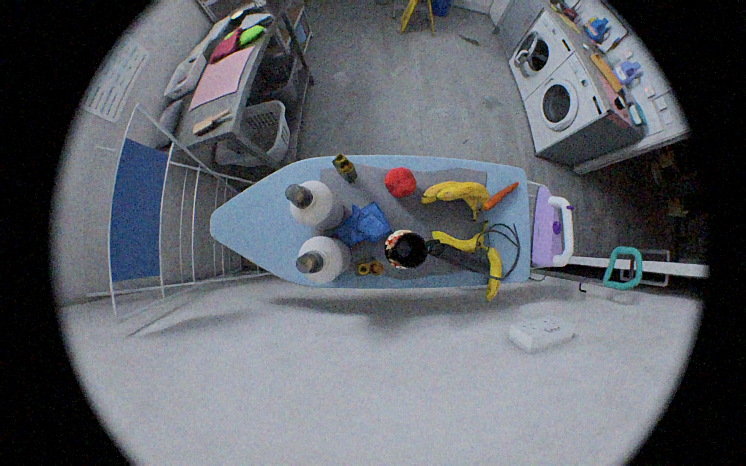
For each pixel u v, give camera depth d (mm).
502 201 556
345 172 437
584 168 1277
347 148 1435
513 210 556
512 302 671
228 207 556
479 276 556
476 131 1435
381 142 1435
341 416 208
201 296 655
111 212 200
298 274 556
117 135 310
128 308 335
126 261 250
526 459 100
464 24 1435
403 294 901
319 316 601
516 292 809
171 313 421
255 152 786
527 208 556
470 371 299
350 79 1435
